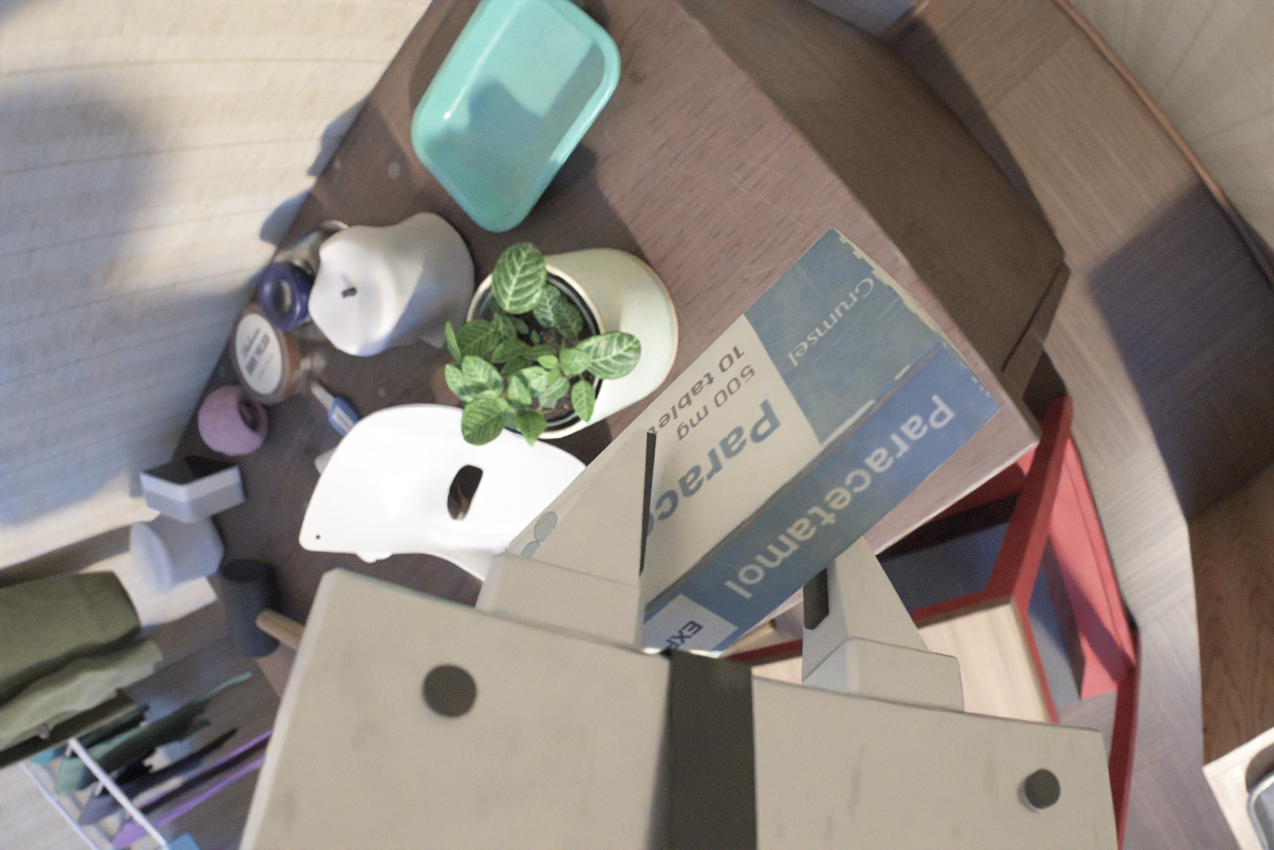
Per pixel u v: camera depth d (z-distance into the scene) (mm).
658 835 86
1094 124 965
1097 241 1004
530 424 393
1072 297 1041
